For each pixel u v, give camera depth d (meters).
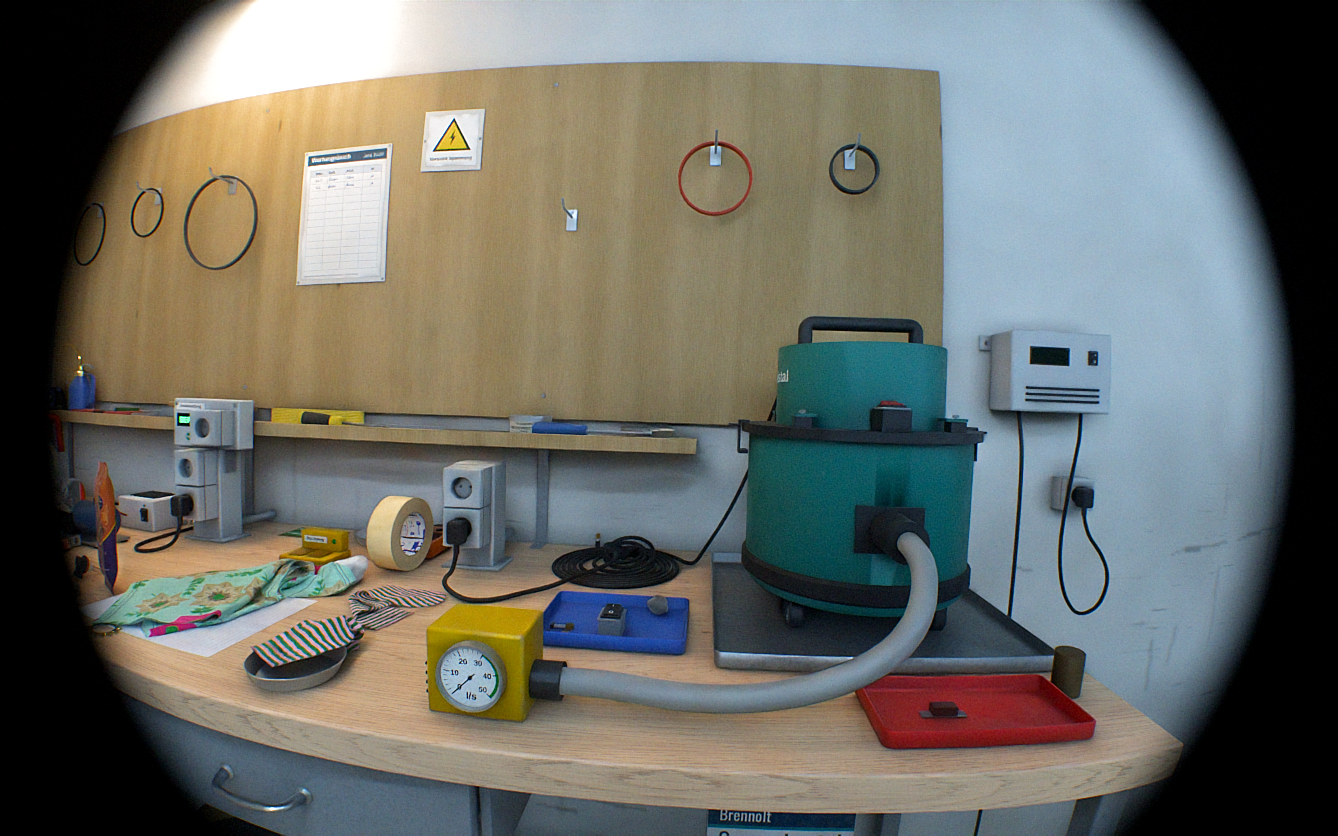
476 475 0.918
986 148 1.094
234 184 1.183
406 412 1.163
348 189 1.163
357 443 1.191
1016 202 1.091
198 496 0.957
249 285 1.186
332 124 1.167
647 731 0.501
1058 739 0.459
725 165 1.112
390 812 0.495
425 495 1.182
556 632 0.673
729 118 1.110
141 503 1.009
